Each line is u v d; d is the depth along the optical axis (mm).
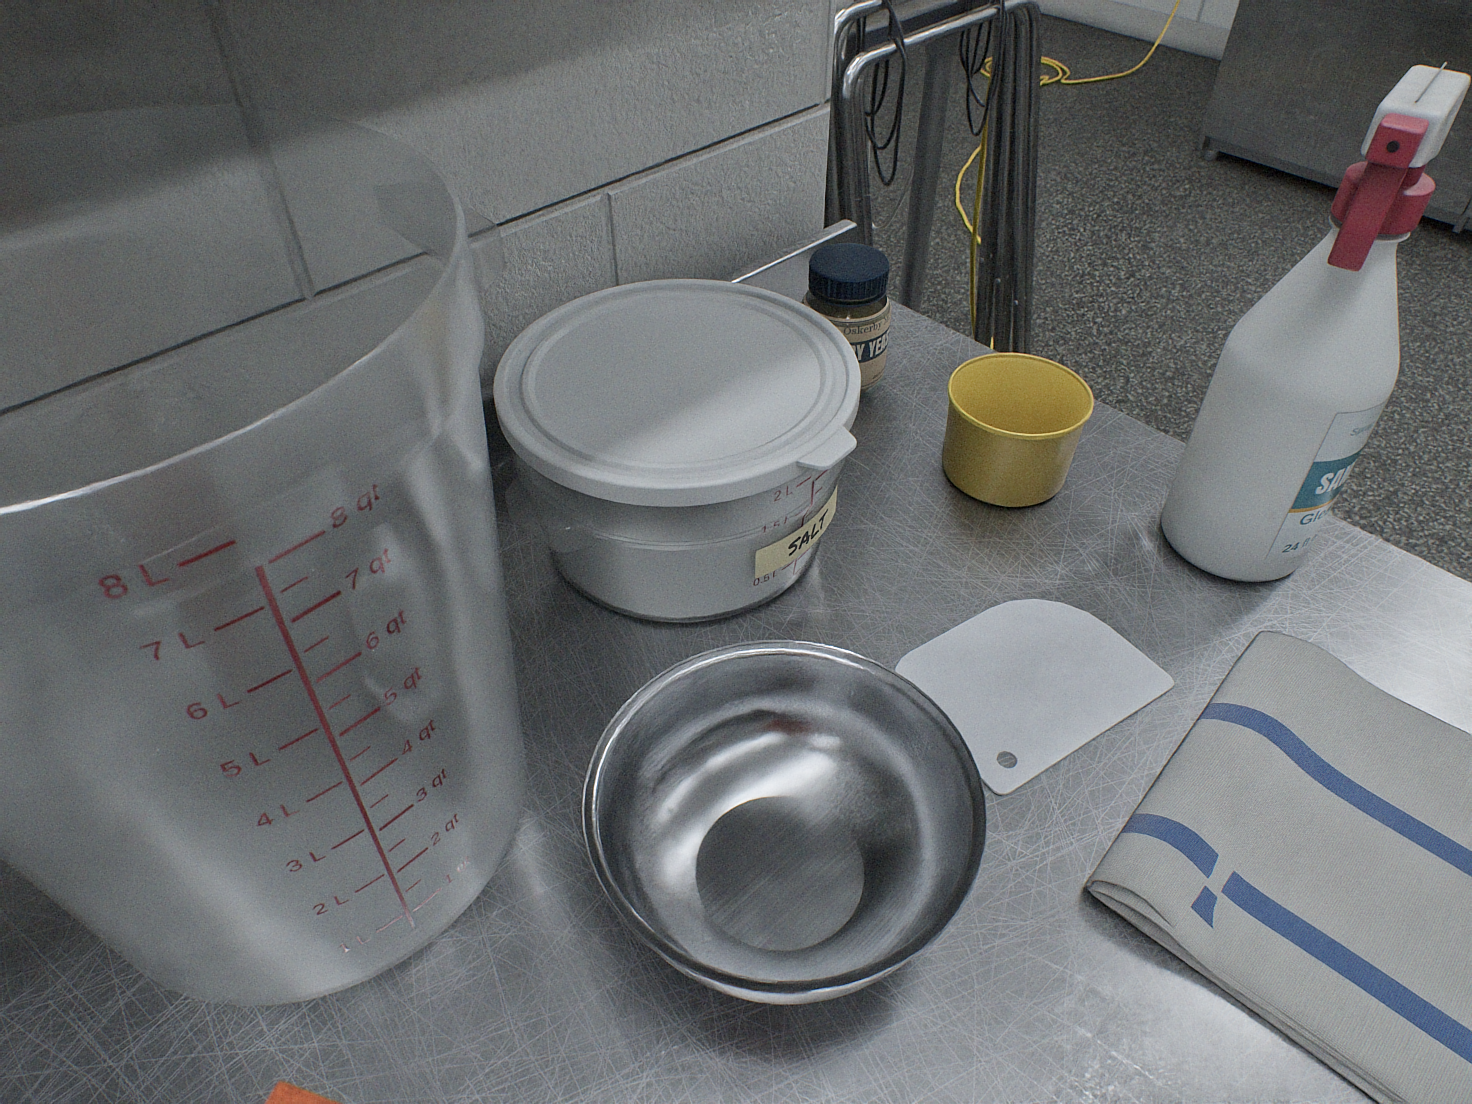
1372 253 466
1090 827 468
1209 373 2298
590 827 398
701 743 475
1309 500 534
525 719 513
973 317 2021
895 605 569
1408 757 488
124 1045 400
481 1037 402
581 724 511
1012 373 649
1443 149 2633
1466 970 414
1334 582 581
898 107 1297
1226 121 2992
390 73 530
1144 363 2327
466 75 559
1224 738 482
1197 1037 401
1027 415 664
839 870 449
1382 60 2639
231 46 473
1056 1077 390
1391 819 464
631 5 608
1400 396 2231
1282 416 505
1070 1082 389
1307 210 2879
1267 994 406
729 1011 409
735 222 763
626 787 445
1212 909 428
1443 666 536
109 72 446
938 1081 390
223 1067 394
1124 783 485
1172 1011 408
